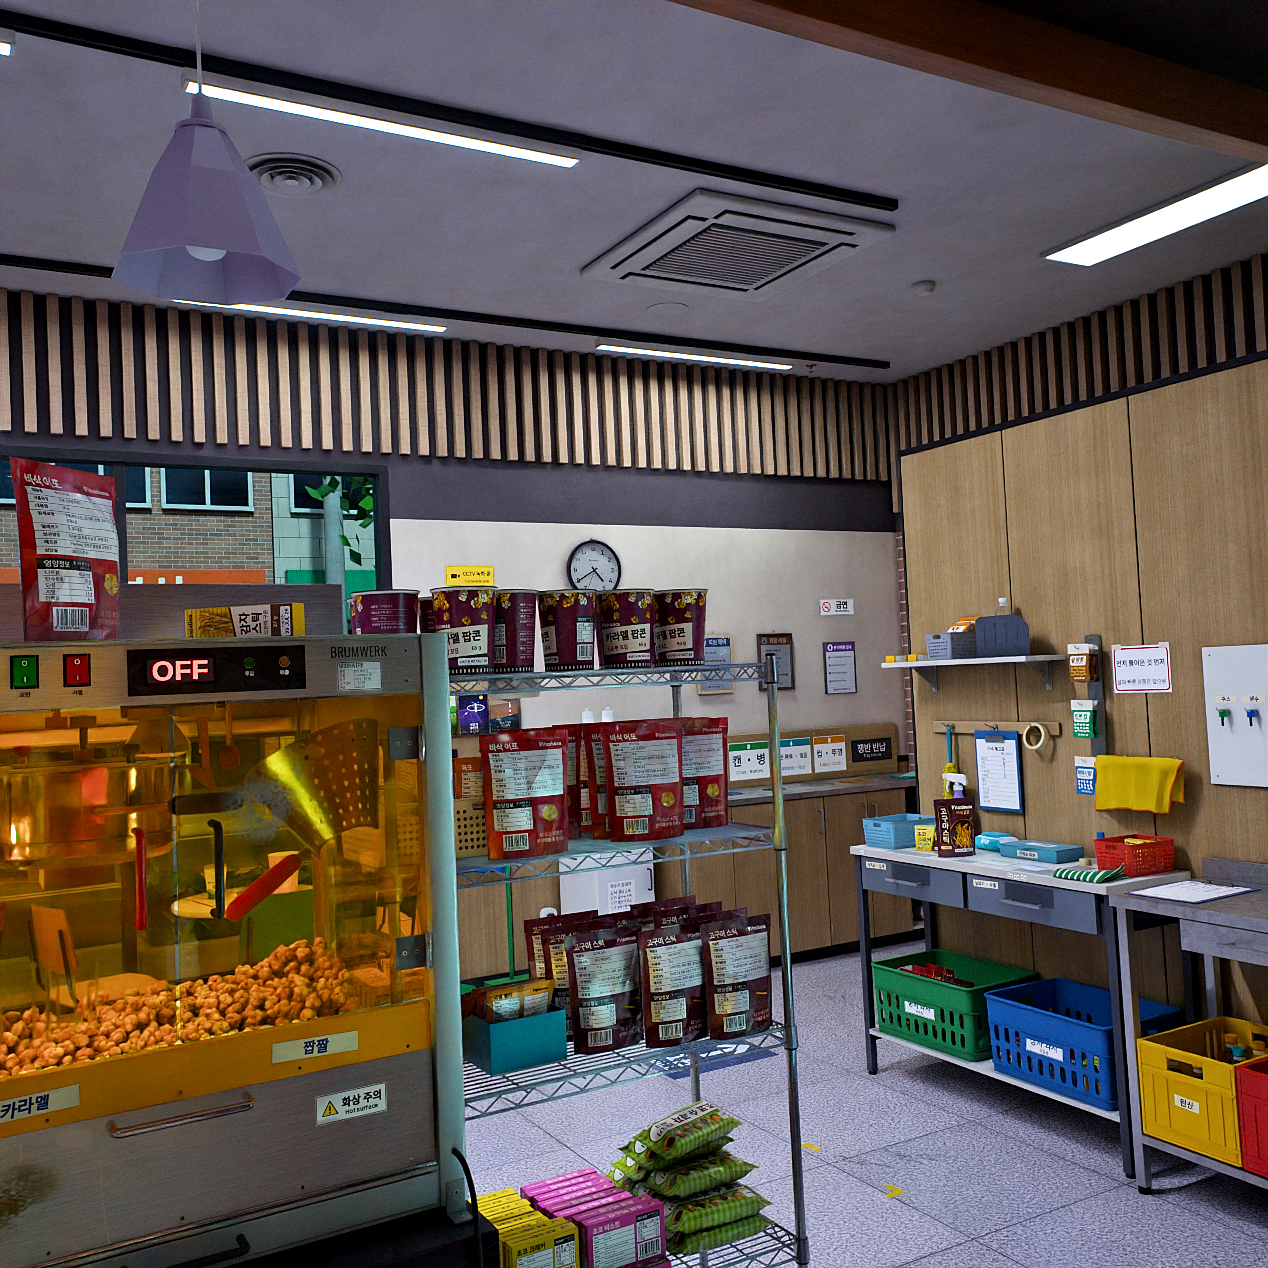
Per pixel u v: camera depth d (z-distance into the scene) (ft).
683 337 20.558
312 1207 4.609
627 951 7.149
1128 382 19.687
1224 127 3.092
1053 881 12.480
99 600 4.665
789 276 17.180
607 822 7.308
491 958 19.797
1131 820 13.163
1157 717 12.858
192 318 17.955
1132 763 12.824
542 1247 6.587
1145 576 12.953
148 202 5.323
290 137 12.592
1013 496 14.515
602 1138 13.428
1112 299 19.599
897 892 14.560
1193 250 17.440
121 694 4.387
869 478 24.290
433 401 19.888
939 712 15.654
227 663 4.569
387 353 19.410
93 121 12.100
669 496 22.047
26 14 10.220
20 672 4.216
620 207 14.803
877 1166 12.361
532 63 11.308
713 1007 7.145
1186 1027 11.838
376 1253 4.570
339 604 5.933
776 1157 12.693
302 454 18.764
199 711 4.525
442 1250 4.603
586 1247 6.740
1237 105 3.124
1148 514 12.909
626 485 21.611
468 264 16.551
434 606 6.621
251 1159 4.527
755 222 15.075
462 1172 4.897
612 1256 6.801
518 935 20.056
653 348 20.213
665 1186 7.274
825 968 20.571
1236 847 12.113
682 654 7.478
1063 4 2.715
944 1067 15.286
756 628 22.830
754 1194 7.355
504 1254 6.575
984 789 14.909
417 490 19.655
